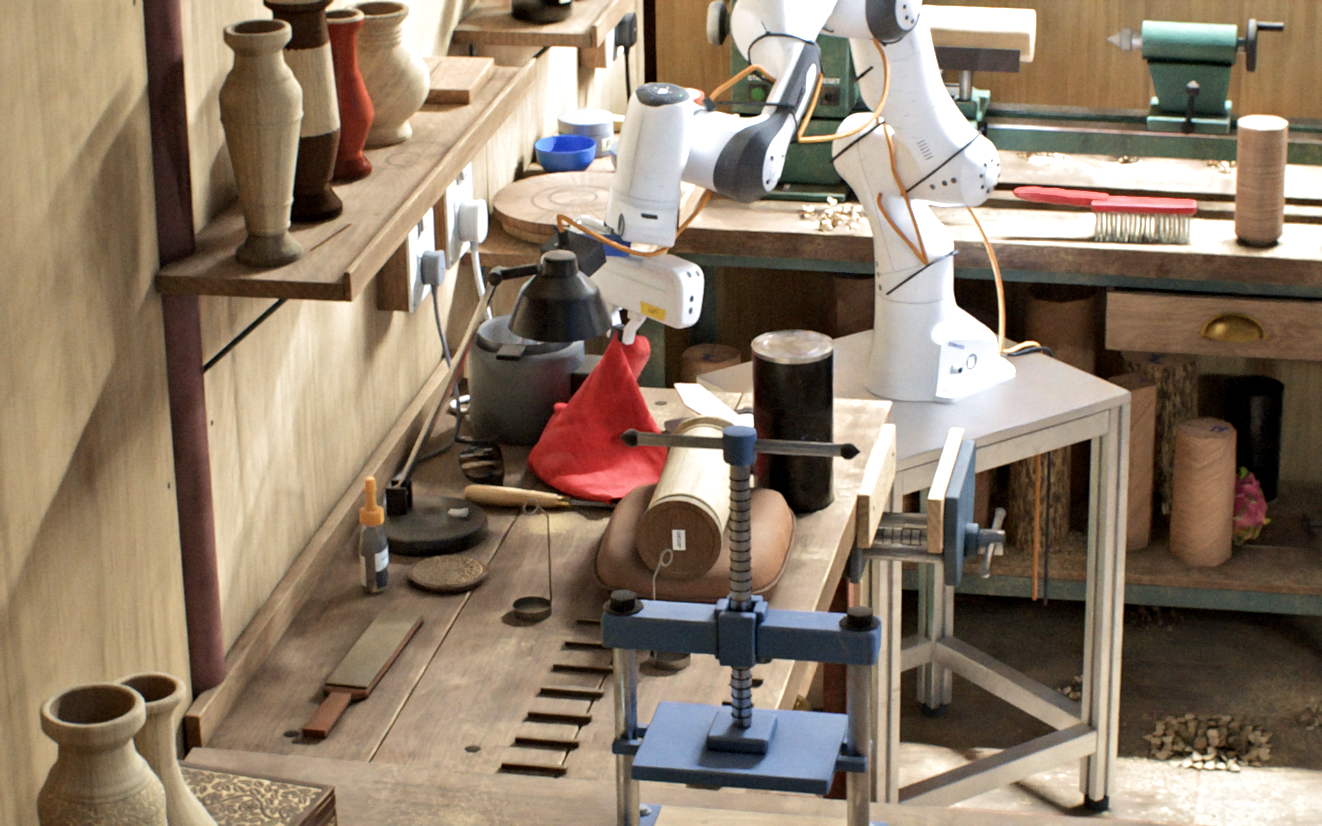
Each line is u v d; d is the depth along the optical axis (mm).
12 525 3029
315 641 3787
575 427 4197
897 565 4623
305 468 3926
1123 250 5143
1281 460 5770
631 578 3825
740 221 5290
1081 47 5576
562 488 4163
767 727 3178
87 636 3237
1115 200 5162
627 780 3220
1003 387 4815
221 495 3624
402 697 3651
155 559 3422
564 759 3517
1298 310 5152
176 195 3384
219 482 3614
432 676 3699
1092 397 4773
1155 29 5247
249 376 3697
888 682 4689
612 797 3387
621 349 4215
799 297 5837
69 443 3161
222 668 3600
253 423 3721
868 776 3174
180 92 3359
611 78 5482
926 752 5212
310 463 3945
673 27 5704
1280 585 5346
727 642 3127
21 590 3059
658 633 3142
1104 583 4876
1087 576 4904
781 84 4227
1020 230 5229
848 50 5315
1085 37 5568
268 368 3764
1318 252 5114
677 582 3820
